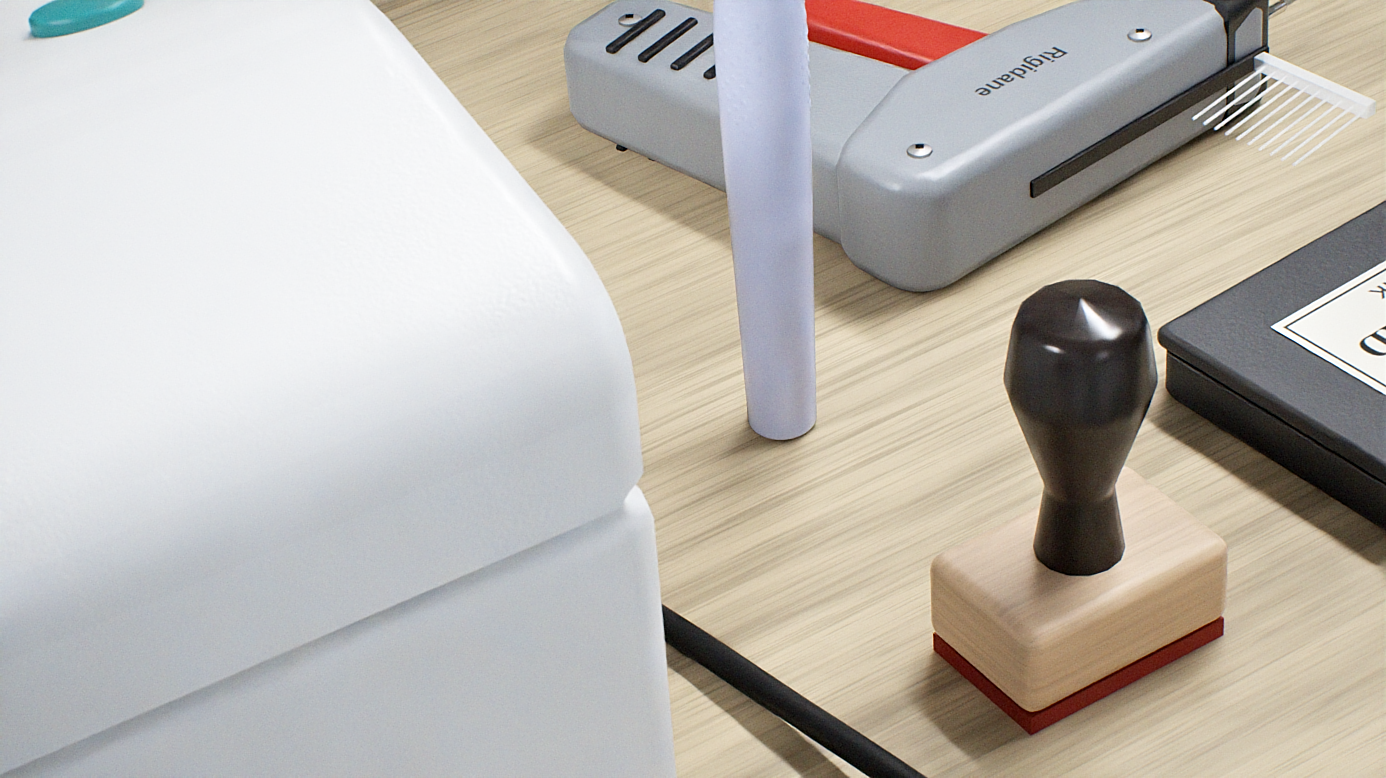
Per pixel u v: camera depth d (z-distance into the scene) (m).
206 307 0.471
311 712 0.481
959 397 0.675
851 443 0.666
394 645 0.483
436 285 0.476
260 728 0.478
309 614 0.472
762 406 0.663
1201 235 0.714
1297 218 0.717
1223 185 0.728
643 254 0.721
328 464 0.463
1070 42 0.723
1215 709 0.600
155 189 0.487
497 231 0.483
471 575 0.487
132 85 0.503
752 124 0.622
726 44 0.615
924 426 0.669
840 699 0.608
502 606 0.491
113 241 0.479
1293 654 0.610
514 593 0.491
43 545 0.447
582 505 0.489
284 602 0.468
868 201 0.693
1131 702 0.603
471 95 0.775
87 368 0.462
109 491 0.451
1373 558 0.630
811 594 0.631
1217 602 0.608
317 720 0.483
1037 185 0.704
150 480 0.454
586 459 0.485
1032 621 0.588
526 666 0.499
